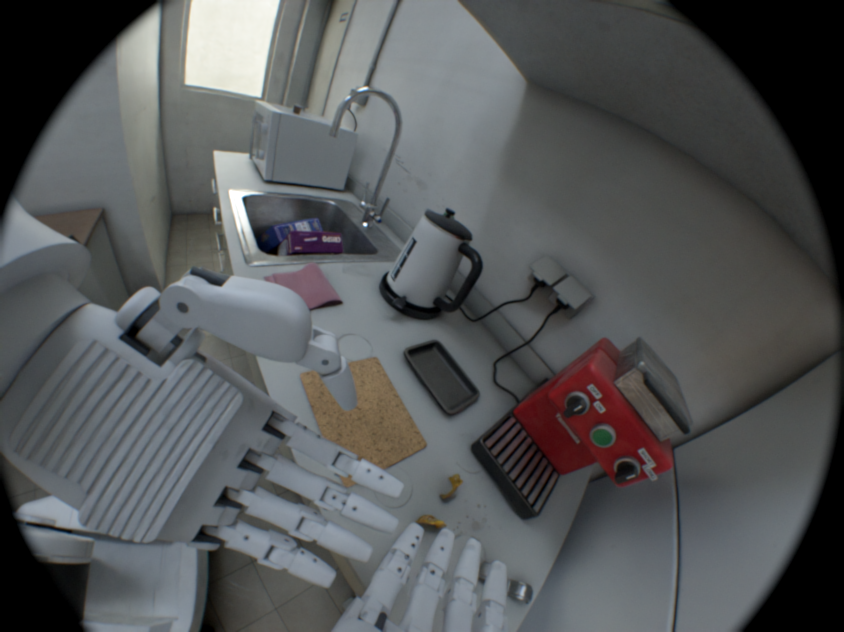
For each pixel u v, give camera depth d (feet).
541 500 1.090
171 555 1.409
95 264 2.065
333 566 2.613
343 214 2.757
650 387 0.595
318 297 1.516
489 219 1.994
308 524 0.349
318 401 1.117
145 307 0.183
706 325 1.030
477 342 2.037
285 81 4.592
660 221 1.095
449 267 1.648
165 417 0.203
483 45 1.430
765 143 0.382
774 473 0.490
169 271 4.295
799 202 0.408
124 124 1.741
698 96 0.479
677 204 0.992
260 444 0.317
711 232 0.896
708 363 1.052
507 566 0.929
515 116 1.522
